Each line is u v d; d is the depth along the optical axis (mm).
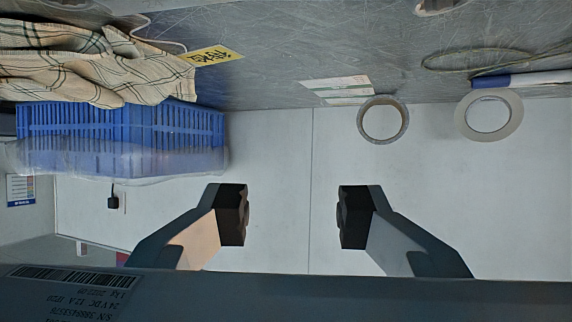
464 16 218
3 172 4846
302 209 743
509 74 371
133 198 1006
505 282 55
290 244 761
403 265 71
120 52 284
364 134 533
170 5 173
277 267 780
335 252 711
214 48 299
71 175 1153
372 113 661
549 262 538
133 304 52
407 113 505
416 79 410
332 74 395
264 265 797
